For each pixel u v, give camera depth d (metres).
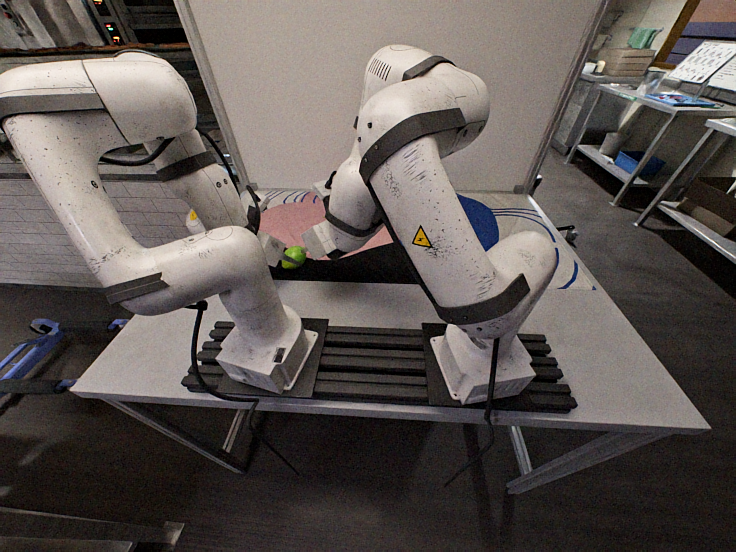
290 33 0.809
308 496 1.112
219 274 0.325
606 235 2.393
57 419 1.350
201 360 0.543
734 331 1.644
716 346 1.572
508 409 0.449
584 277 0.734
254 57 0.856
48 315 1.849
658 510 1.055
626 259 2.152
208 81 0.885
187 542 1.018
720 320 1.705
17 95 0.241
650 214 2.410
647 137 3.080
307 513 1.073
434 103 0.234
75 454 1.237
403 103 0.222
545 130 0.939
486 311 0.249
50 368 1.556
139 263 0.291
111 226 0.286
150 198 1.366
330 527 1.042
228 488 1.136
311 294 0.710
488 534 1.018
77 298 1.961
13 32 2.286
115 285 0.279
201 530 1.042
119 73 0.271
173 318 0.660
